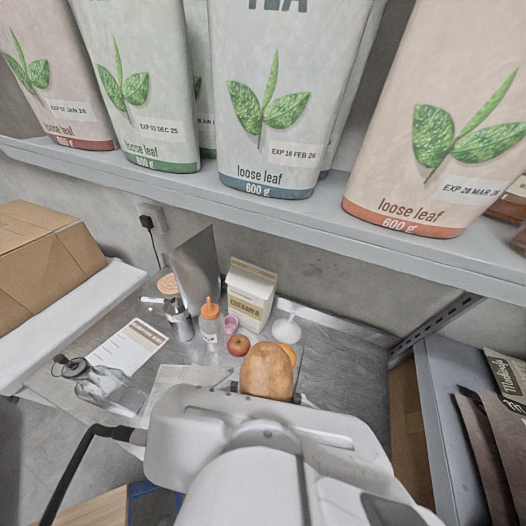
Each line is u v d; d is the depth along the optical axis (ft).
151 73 0.711
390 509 0.307
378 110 0.606
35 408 3.811
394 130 0.585
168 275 2.514
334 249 0.727
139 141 0.897
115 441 1.412
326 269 1.812
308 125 0.662
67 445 3.486
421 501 1.343
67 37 0.820
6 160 2.606
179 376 1.740
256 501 0.254
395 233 0.727
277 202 0.830
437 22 0.452
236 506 0.250
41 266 1.927
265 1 0.510
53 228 1.953
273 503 0.253
